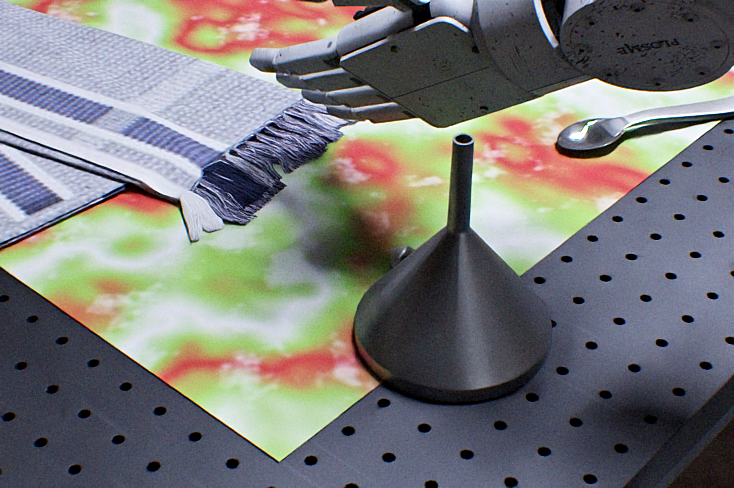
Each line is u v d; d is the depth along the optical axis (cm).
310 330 65.6
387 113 72.4
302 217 73.5
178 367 63.4
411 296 61.7
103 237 72.1
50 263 70.2
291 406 61.2
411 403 61.4
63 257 70.6
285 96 83.4
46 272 69.6
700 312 66.7
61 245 71.5
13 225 72.2
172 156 76.8
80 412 61.2
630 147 79.2
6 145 78.9
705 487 163.5
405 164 77.9
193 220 72.8
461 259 60.8
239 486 57.3
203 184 75.5
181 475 57.8
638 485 58.7
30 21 91.6
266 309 67.0
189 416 60.8
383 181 76.4
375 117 73.6
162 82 85.0
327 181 76.4
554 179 76.5
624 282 68.8
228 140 79.2
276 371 63.2
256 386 62.3
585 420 60.5
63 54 87.1
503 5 58.3
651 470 59.3
